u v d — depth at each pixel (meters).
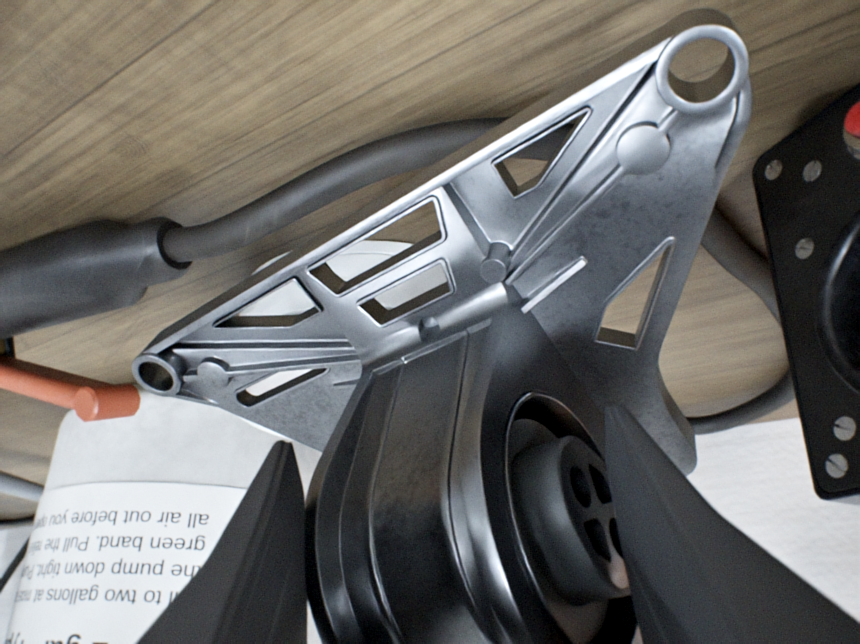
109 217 0.247
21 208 0.244
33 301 0.243
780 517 0.444
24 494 0.556
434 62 0.178
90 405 0.234
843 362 0.167
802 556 0.429
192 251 0.219
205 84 0.188
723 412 0.398
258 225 0.208
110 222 0.240
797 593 0.078
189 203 0.238
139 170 0.222
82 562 0.352
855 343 0.173
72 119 0.202
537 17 0.165
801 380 0.179
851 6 0.159
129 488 0.362
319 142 0.207
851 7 0.159
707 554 0.084
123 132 0.206
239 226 0.209
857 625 0.073
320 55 0.177
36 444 0.536
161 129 0.204
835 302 0.175
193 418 0.378
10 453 0.564
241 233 0.210
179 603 0.087
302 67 0.181
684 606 0.088
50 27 0.172
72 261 0.229
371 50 0.175
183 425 0.376
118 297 0.237
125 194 0.235
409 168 0.195
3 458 0.580
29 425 0.489
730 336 0.321
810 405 0.175
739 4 0.160
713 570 0.082
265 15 0.167
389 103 0.192
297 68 0.181
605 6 0.161
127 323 0.329
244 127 0.203
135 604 0.338
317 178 0.199
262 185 0.228
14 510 0.810
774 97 0.185
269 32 0.171
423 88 0.186
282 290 0.257
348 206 0.237
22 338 0.349
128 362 0.374
